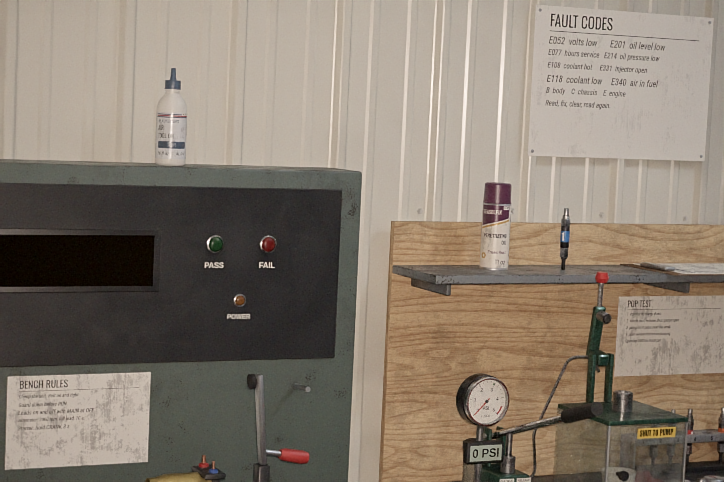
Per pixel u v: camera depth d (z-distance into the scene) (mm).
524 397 4075
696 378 4290
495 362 4030
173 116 3521
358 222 3686
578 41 4067
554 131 4063
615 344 4174
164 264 3500
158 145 3535
